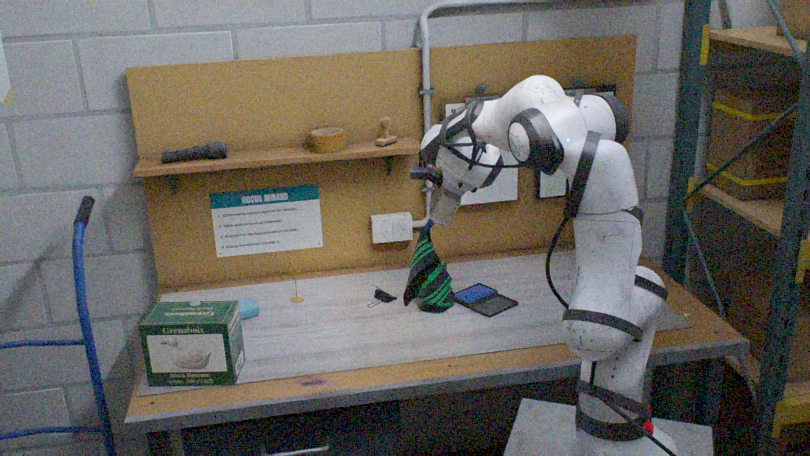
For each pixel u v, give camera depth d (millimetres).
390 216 2235
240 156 2068
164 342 1680
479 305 2021
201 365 1697
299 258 2257
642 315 1325
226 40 2060
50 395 2311
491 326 1919
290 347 1860
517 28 2183
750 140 2135
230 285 2210
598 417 1394
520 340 1849
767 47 1961
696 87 2260
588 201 1281
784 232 1883
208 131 2090
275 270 2257
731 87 2357
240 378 1739
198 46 2053
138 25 2010
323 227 2238
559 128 1304
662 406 2631
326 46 2109
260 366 1784
